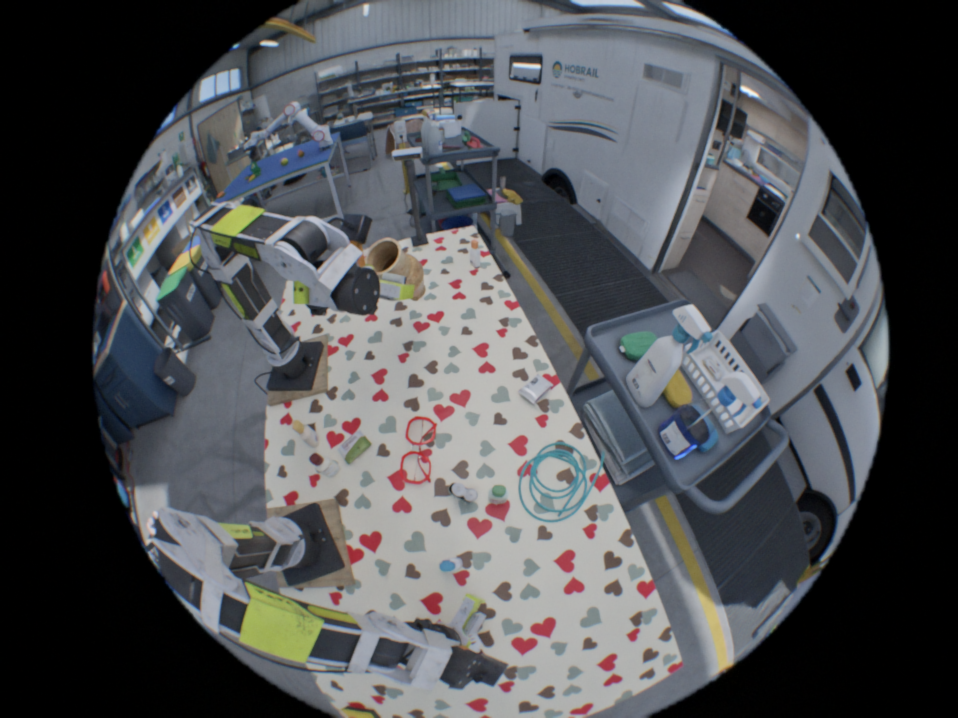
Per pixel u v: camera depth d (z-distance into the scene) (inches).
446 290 34.90
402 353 29.49
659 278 88.03
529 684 12.09
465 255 39.04
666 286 85.77
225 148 119.88
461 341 30.45
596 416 34.70
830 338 32.27
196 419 54.90
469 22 210.22
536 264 89.48
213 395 59.78
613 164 87.76
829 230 26.41
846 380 32.90
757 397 13.87
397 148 152.41
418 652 9.10
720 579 36.59
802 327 39.98
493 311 32.94
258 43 112.75
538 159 131.38
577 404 39.99
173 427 52.13
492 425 25.19
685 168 61.53
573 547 19.04
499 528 20.09
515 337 30.83
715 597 34.08
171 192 55.42
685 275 90.00
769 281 47.43
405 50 222.01
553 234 100.76
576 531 19.79
